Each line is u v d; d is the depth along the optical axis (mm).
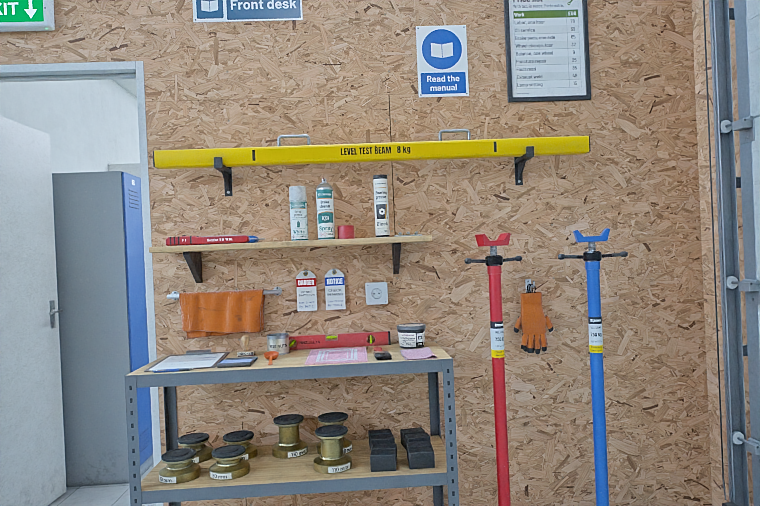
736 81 2088
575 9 2305
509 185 2300
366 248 2274
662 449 2333
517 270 2303
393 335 2280
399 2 2277
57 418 3178
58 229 3318
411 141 2281
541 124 2306
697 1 2296
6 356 2763
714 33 2030
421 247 2284
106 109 4354
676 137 2333
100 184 3329
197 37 2240
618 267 2323
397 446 2167
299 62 2259
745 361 2106
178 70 2237
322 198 2124
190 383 1850
